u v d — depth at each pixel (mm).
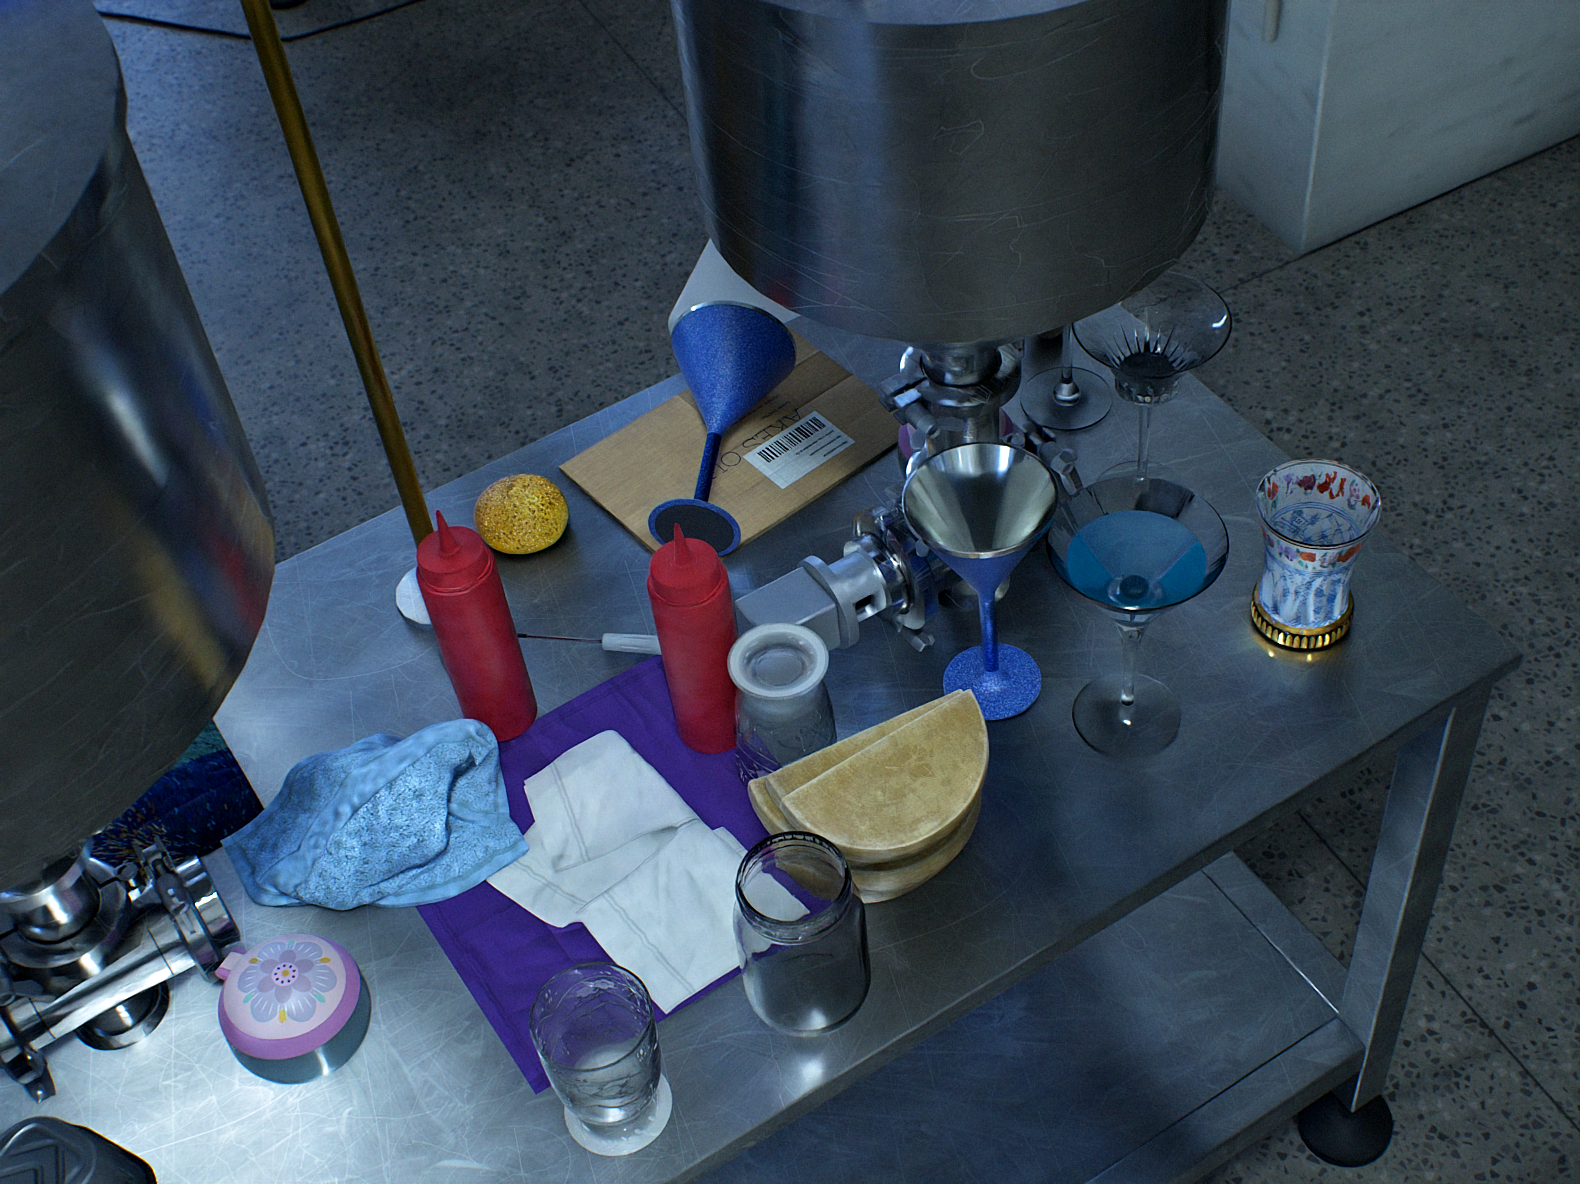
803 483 1614
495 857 1390
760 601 1438
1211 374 2713
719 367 1600
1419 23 2657
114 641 915
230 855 1417
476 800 1406
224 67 3358
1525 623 2398
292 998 1258
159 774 974
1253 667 1466
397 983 1344
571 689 1498
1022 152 1065
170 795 1459
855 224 1109
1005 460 1364
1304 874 2194
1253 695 1449
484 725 1402
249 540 1023
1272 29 2666
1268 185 2850
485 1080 1293
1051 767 1421
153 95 3320
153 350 906
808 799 1255
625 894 1360
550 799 1419
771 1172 1798
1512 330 2727
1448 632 1474
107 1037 1327
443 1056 1306
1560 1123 1988
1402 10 2625
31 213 815
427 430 2751
